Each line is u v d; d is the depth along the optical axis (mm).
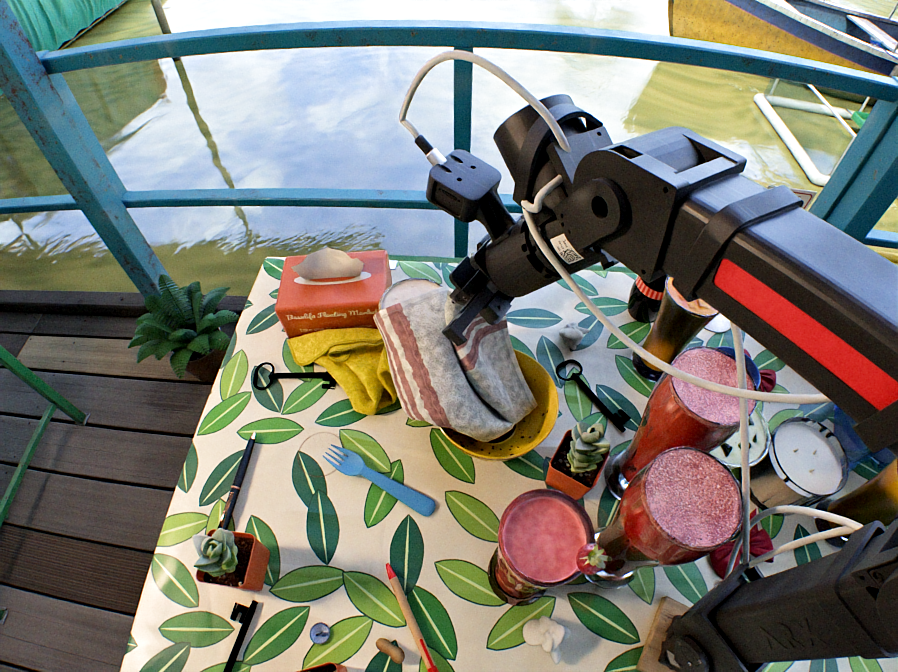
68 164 1019
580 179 263
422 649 461
